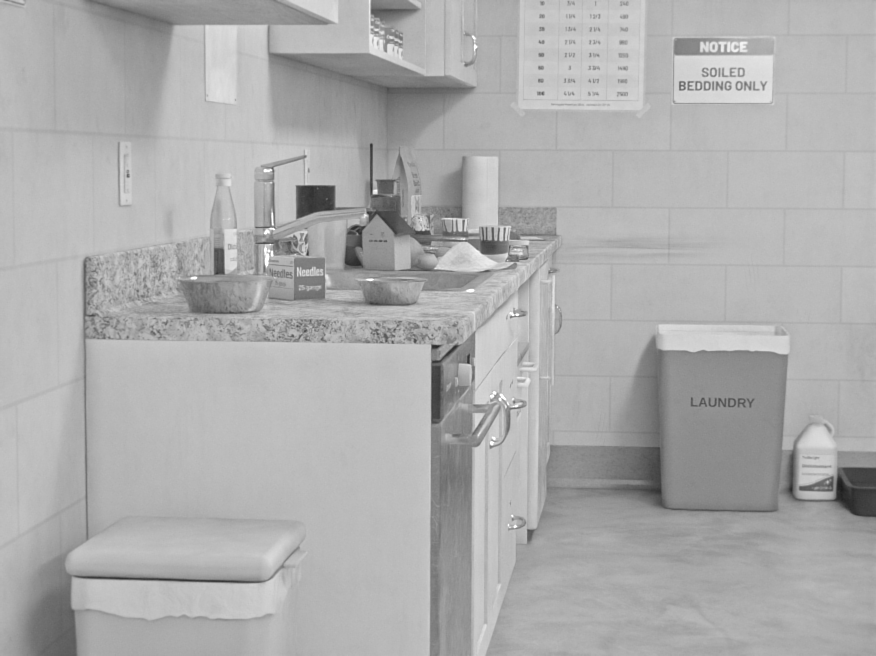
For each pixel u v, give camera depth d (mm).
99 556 2747
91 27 3149
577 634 4680
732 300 6698
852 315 6655
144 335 3119
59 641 3022
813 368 6687
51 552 2975
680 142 6670
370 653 3124
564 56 6687
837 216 6632
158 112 3591
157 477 3138
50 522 2967
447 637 3259
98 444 3144
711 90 6640
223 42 4125
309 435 3103
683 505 6364
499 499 4450
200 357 3112
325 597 3124
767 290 6681
